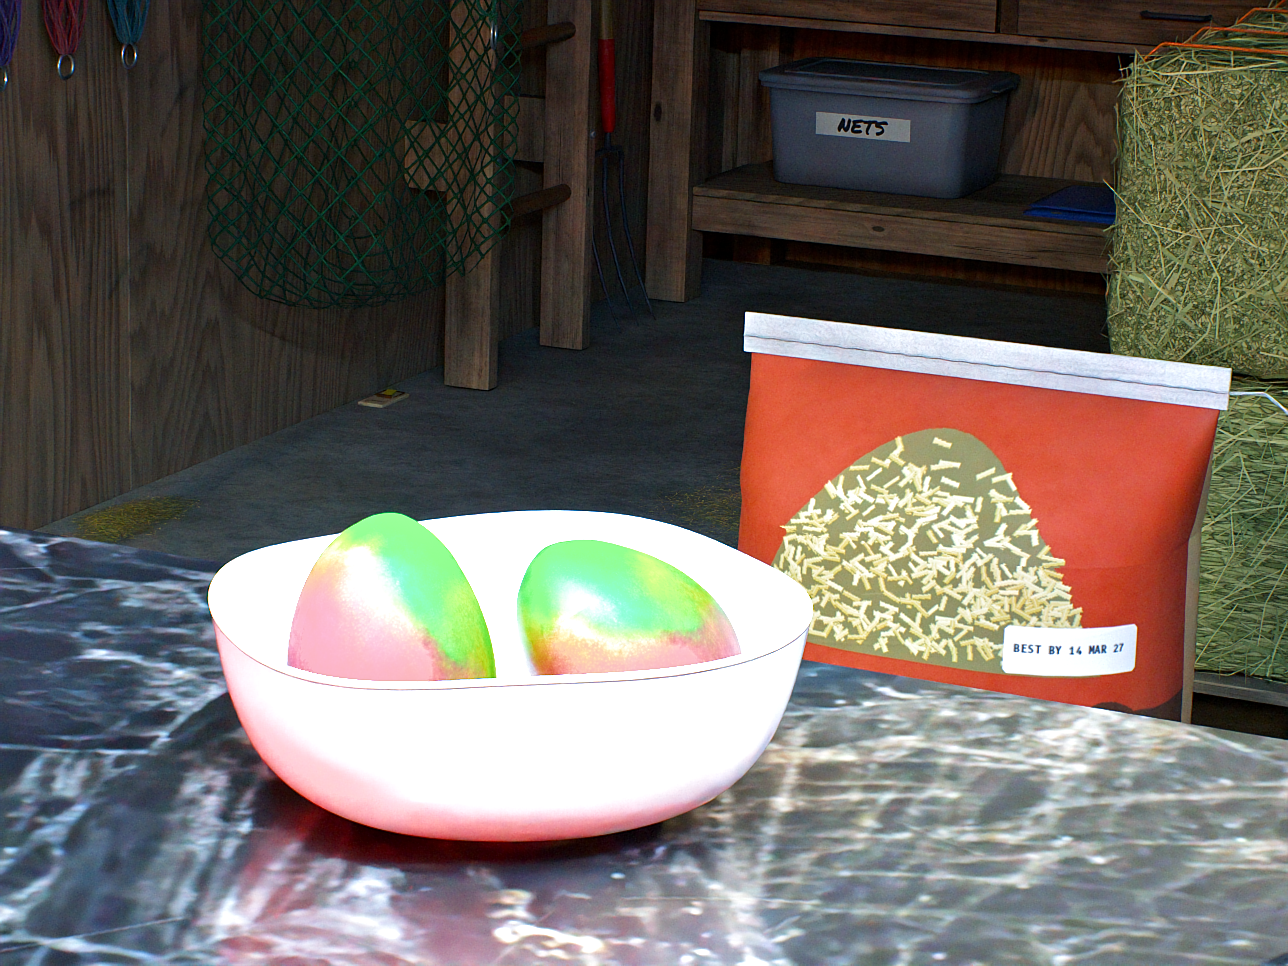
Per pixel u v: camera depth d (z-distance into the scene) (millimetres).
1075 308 6440
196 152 4864
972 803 1076
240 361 5071
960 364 2593
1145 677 2507
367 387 5485
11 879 983
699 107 6294
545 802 986
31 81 4434
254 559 1085
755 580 1098
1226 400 2508
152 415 4846
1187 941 965
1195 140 3526
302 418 5285
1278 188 3506
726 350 5940
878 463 2526
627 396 5543
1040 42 5955
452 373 5550
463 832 995
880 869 1015
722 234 6913
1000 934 966
